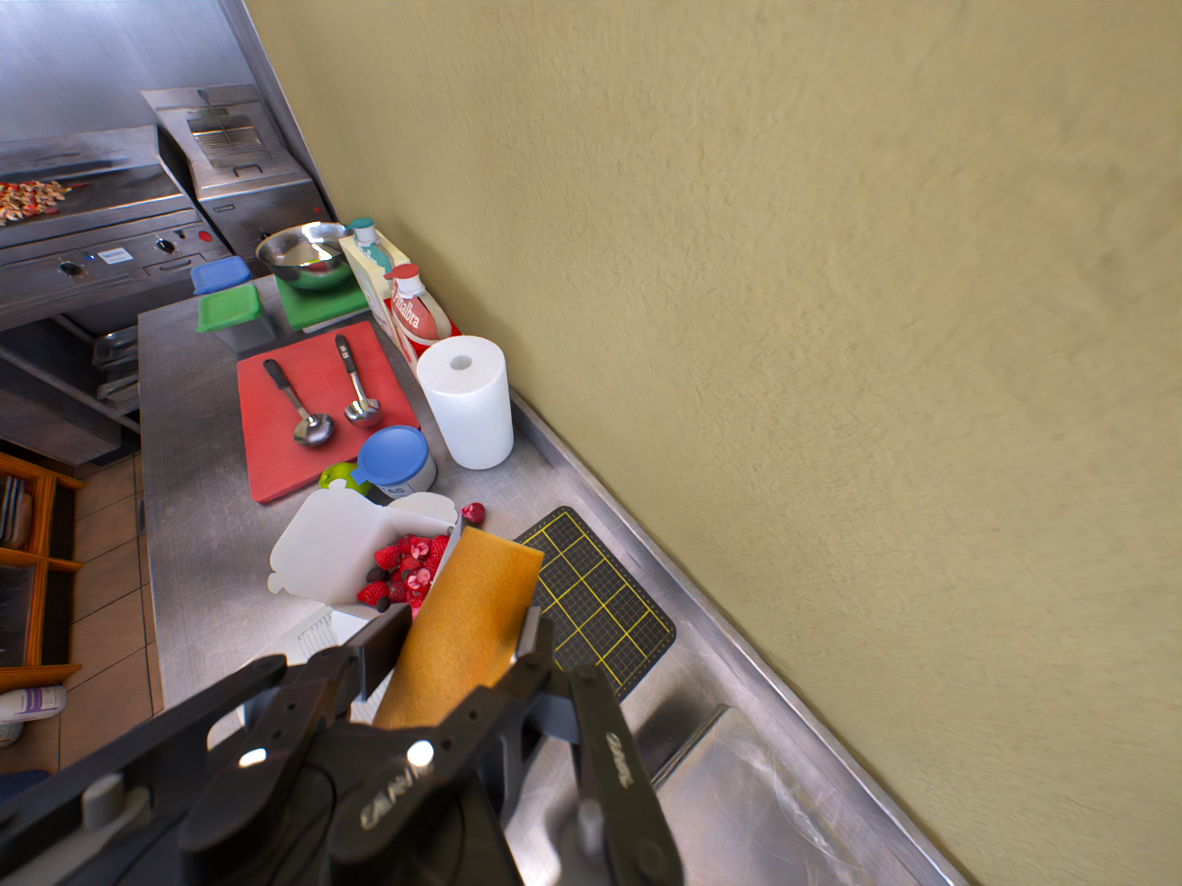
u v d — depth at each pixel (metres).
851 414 0.181
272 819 0.051
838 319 0.163
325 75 0.567
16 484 1.075
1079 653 0.144
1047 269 0.103
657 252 0.229
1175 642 0.117
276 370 0.619
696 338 0.242
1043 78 0.086
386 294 0.589
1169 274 0.085
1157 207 0.082
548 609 0.449
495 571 0.131
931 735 0.241
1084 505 0.122
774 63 0.130
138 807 0.058
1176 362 0.091
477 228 0.415
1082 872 0.192
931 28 0.096
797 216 0.154
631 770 0.064
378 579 0.410
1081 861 0.189
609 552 0.501
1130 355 0.097
